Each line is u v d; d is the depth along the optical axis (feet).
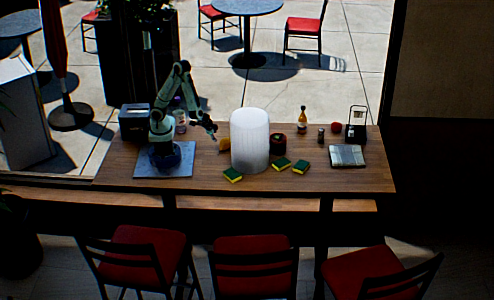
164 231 7.897
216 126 7.543
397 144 10.455
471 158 10.840
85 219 10.970
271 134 8.422
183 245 7.762
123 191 10.694
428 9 8.833
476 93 9.907
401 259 11.049
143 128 8.293
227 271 6.549
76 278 9.556
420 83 9.678
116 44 8.753
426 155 10.683
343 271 7.528
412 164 10.790
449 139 10.495
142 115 8.202
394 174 10.905
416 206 11.507
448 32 9.115
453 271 10.817
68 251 10.153
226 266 7.404
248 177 7.860
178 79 7.080
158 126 7.484
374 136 9.153
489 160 10.919
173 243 7.689
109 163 7.799
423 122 10.197
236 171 7.841
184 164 7.932
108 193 10.586
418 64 9.443
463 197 11.482
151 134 7.546
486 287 10.449
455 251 11.359
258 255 6.357
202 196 10.861
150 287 6.993
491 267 10.968
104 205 10.299
